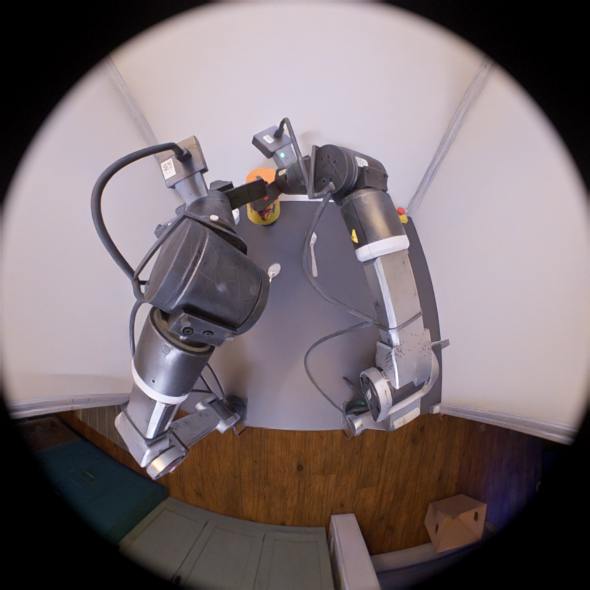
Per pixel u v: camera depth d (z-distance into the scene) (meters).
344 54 0.199
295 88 0.305
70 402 0.185
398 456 0.956
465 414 0.334
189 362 0.105
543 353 0.159
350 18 0.125
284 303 0.642
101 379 0.309
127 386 0.413
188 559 0.349
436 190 0.525
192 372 0.111
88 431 0.911
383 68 0.214
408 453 0.954
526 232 0.194
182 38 0.138
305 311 0.631
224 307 0.105
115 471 0.688
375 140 0.459
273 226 0.752
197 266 0.085
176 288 0.081
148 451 0.106
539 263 0.174
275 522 0.766
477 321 0.385
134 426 0.108
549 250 0.149
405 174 0.574
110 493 0.490
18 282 0.117
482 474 0.728
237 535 0.595
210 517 0.711
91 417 0.971
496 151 0.207
